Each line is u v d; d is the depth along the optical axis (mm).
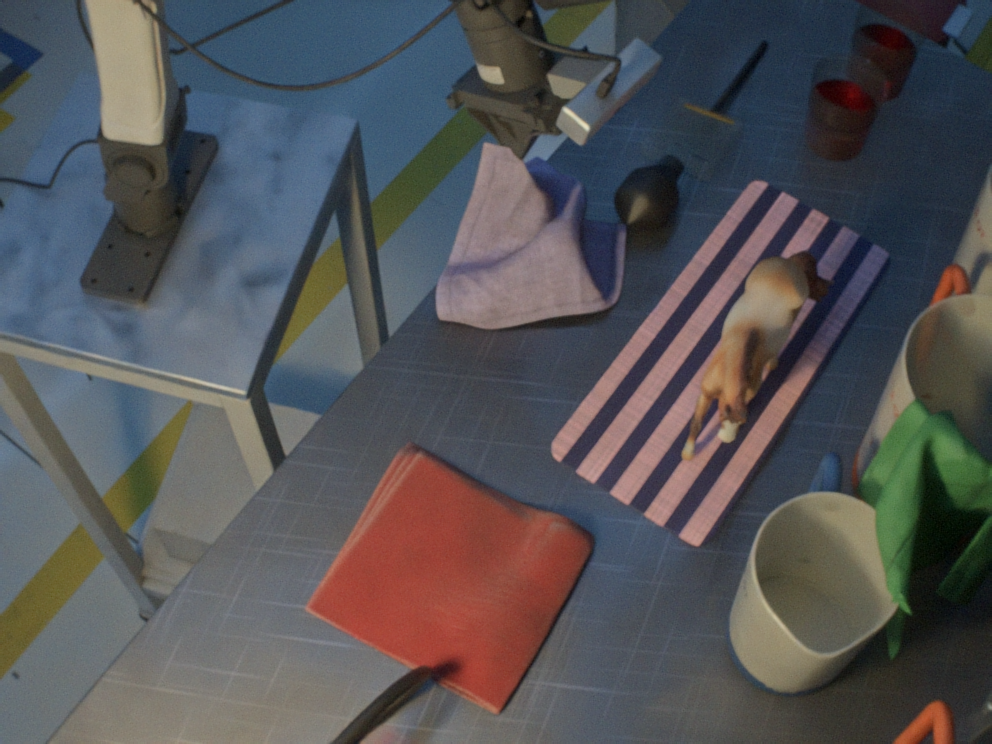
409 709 986
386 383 1125
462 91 982
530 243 1124
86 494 1528
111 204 1238
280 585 1036
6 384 1274
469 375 1129
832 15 1345
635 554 1048
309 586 1035
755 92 1288
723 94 1264
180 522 1690
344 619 1016
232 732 976
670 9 2227
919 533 955
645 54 923
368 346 1618
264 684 995
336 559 1043
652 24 2284
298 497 1073
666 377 1124
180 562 1771
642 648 1009
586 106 899
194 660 1004
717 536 1055
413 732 977
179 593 1032
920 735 807
